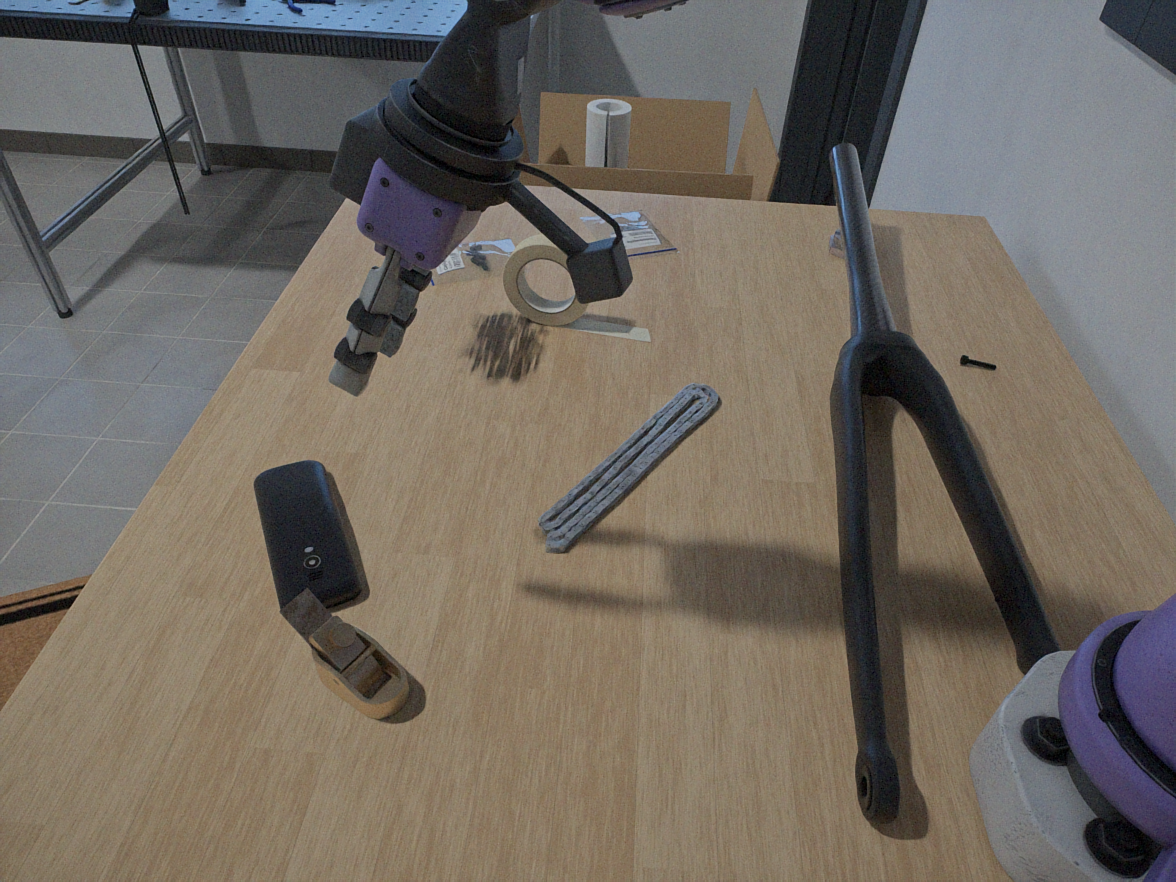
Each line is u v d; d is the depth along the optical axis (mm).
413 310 460
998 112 1037
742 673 487
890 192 1452
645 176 1010
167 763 434
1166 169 698
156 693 464
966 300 814
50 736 442
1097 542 577
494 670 483
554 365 709
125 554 537
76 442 1893
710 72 2693
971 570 554
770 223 923
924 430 629
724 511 586
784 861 408
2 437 1896
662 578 539
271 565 520
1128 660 357
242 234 2647
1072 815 379
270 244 2606
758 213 940
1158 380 688
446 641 496
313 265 818
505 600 521
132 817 412
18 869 392
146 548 541
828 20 2258
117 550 539
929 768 447
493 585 529
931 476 622
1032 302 816
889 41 2242
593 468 614
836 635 510
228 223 2698
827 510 591
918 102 1341
